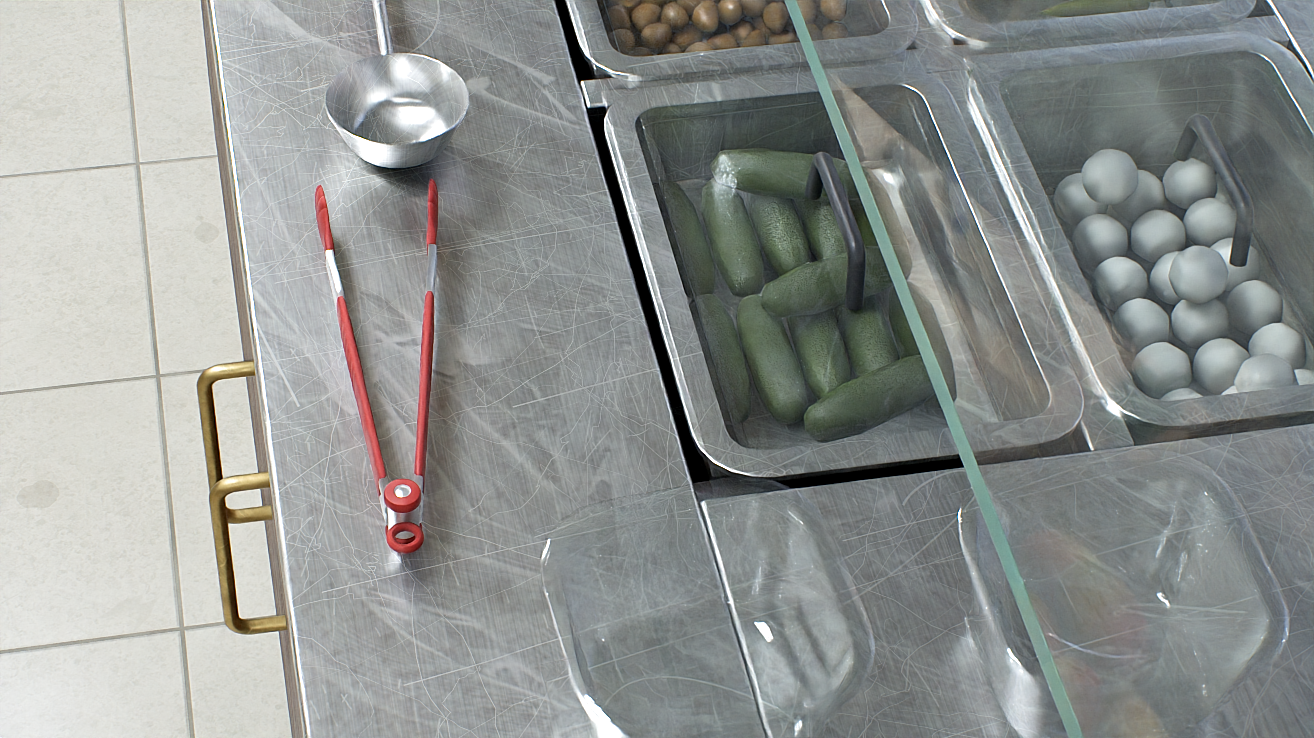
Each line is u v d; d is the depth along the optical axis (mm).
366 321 1164
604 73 1327
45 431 2251
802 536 1087
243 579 2145
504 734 1006
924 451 1120
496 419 1125
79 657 2079
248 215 1210
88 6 2675
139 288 2383
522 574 1064
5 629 2096
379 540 1073
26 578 2134
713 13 1386
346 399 1129
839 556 1080
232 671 2077
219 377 1544
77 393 2285
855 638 1049
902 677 1036
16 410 2267
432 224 1178
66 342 2329
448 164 1243
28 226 2435
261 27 1310
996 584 1073
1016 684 1037
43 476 2214
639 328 1170
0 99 2563
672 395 1388
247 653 2091
